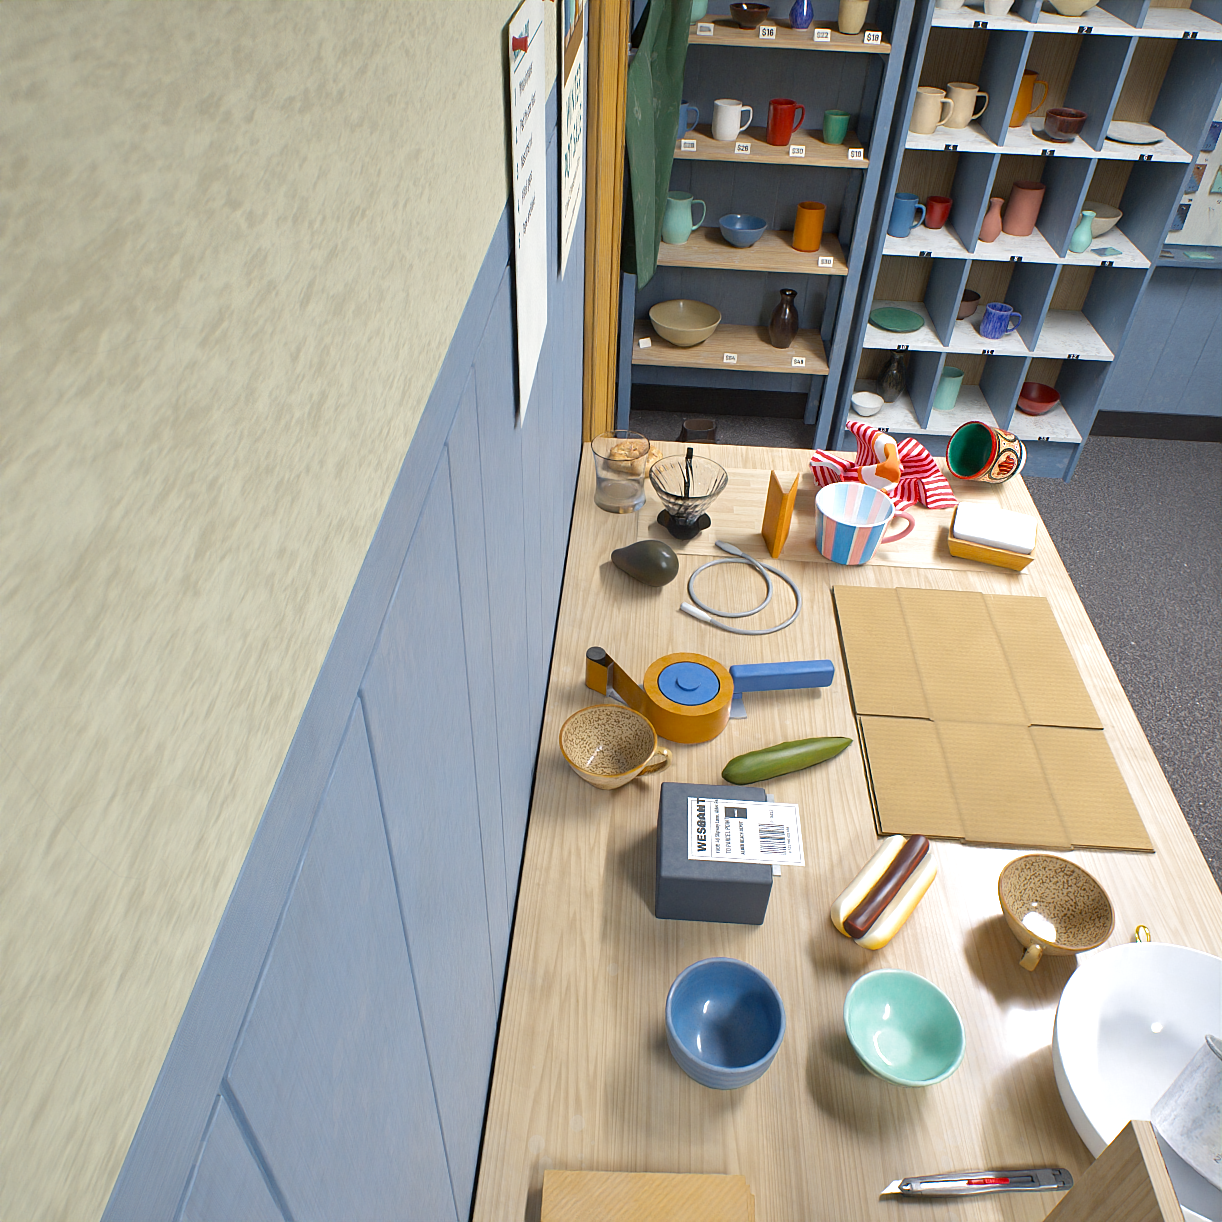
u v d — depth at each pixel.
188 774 0.233
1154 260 2.826
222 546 0.244
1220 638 2.736
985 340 3.069
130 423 0.197
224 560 0.246
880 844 1.087
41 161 0.164
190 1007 0.242
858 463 1.637
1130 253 2.883
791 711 1.236
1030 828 1.102
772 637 1.340
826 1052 0.908
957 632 1.350
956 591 1.419
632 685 1.196
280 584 0.286
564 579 1.419
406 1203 0.534
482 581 0.672
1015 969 0.979
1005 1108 0.876
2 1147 0.169
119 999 0.206
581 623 1.347
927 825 1.100
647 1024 0.922
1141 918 1.028
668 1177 0.807
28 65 0.159
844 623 1.356
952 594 1.413
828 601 1.402
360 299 0.349
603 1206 0.789
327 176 0.306
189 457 0.224
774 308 3.183
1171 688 2.577
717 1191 0.800
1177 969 0.905
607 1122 0.855
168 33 0.203
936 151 2.976
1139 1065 0.895
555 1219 0.780
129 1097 0.213
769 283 3.272
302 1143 0.340
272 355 0.270
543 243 0.872
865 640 1.331
